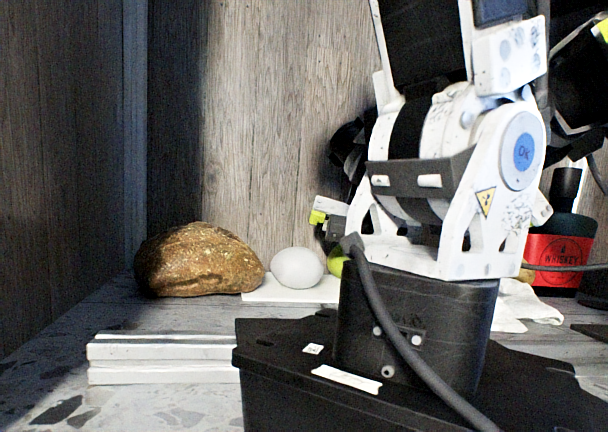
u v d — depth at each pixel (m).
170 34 0.599
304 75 0.651
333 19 0.640
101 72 0.477
